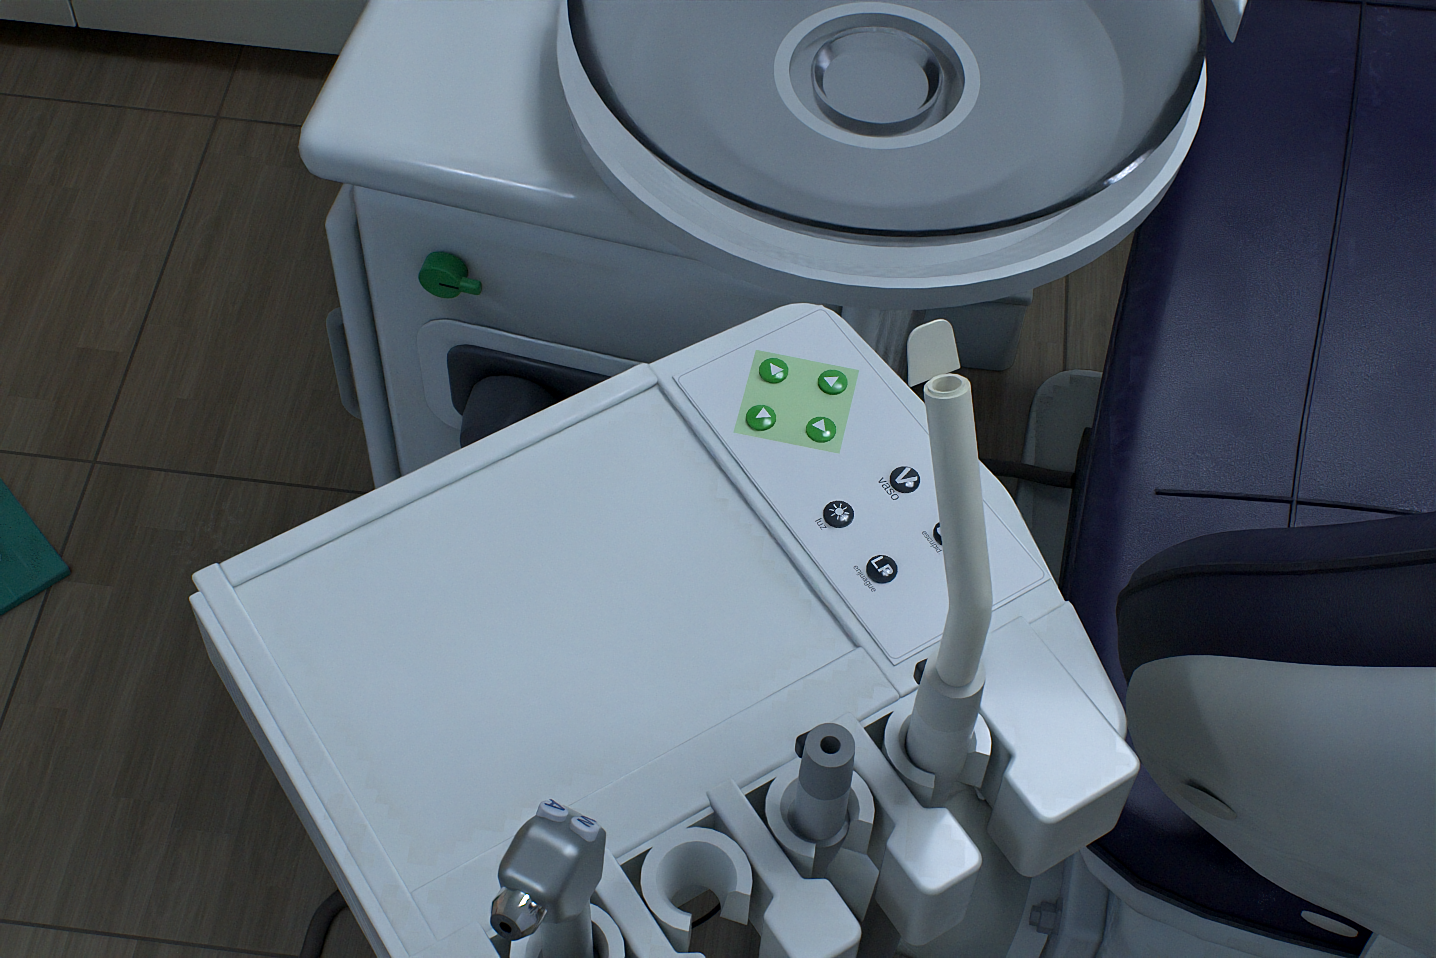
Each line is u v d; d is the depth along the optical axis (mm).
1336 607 694
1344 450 1218
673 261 1055
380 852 686
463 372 1166
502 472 779
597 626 742
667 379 801
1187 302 1254
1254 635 746
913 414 794
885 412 794
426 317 1145
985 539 625
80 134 2171
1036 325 2061
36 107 2191
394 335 1167
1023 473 1899
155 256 2079
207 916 1682
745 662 735
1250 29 1368
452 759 710
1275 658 737
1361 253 1268
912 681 728
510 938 584
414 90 1060
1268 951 1122
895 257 988
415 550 758
